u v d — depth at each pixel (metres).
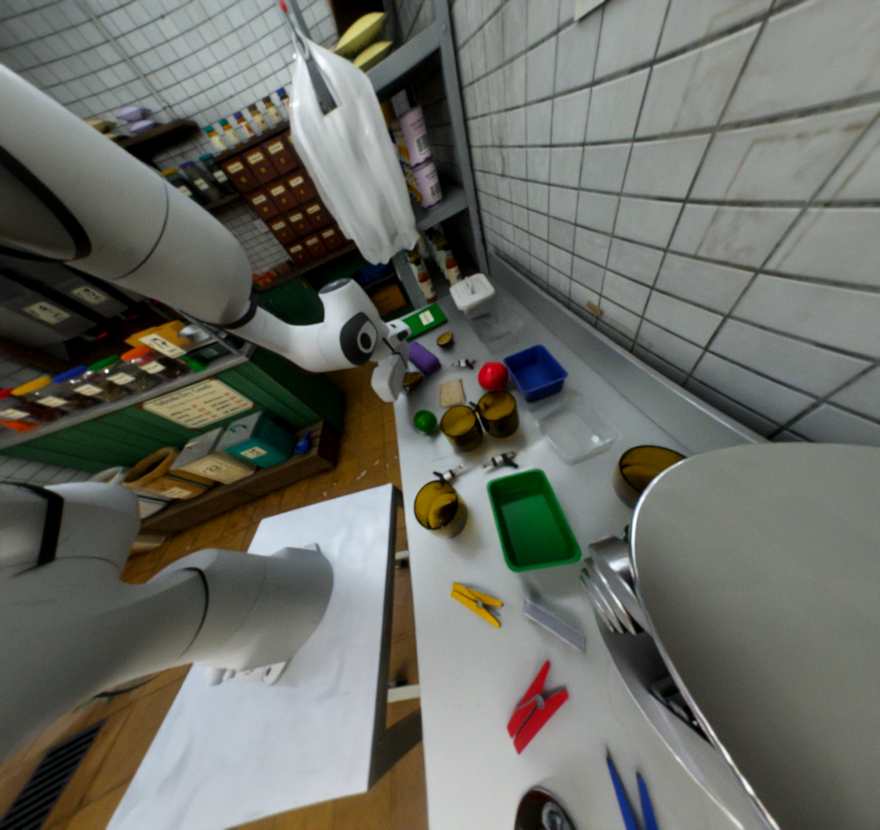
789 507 0.146
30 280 1.808
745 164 0.268
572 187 0.466
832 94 0.226
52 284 1.842
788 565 0.135
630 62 0.333
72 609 0.264
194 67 1.969
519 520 0.417
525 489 0.444
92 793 1.206
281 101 1.933
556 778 0.284
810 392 0.287
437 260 1.374
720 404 0.367
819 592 0.129
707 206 0.299
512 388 0.601
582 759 0.284
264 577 0.416
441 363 0.757
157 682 1.348
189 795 0.421
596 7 0.358
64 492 0.307
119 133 2.096
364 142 0.743
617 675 0.303
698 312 0.342
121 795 1.165
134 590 0.300
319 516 0.619
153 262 0.249
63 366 1.850
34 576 0.265
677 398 0.381
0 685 0.229
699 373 0.374
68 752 1.382
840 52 0.222
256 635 0.408
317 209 2.247
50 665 0.246
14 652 0.237
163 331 1.591
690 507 0.155
